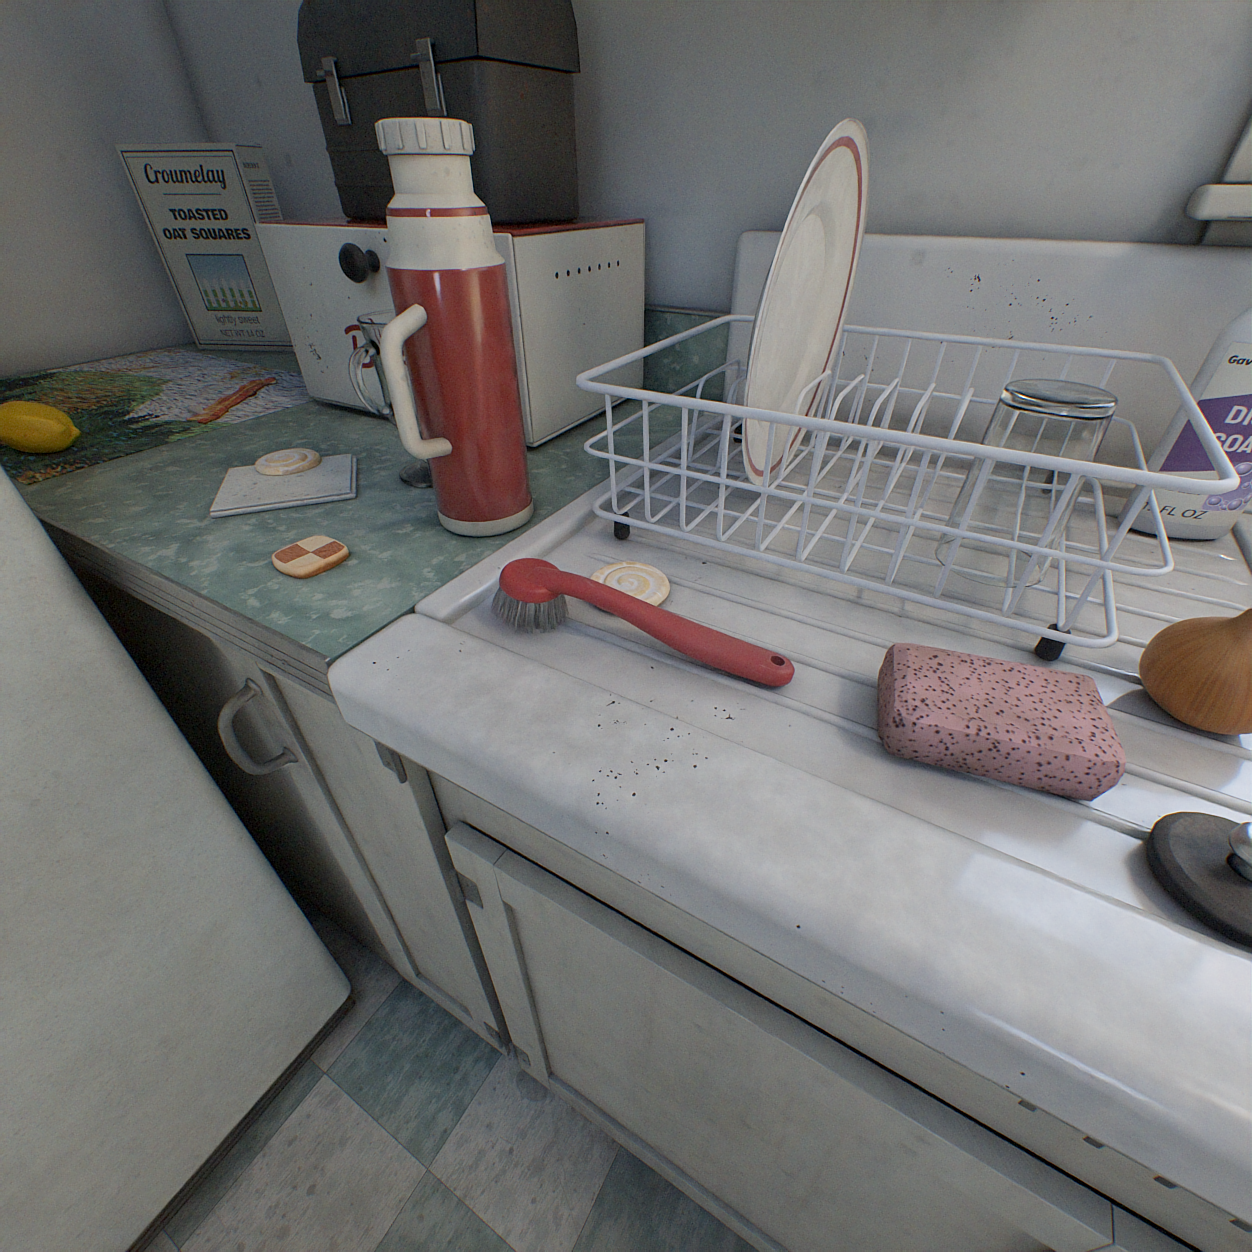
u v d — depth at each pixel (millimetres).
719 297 731
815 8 553
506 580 371
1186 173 493
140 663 828
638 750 297
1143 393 551
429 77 515
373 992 1045
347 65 571
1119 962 216
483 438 437
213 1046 728
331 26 566
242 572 445
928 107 550
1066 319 552
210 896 659
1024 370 587
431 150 345
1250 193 444
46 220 884
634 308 722
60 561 460
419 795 498
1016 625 355
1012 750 274
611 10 634
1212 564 460
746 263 664
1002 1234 385
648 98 659
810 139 606
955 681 303
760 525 409
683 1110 594
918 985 217
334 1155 870
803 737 319
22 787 479
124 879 572
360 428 703
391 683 337
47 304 912
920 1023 226
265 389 833
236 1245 797
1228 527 478
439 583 432
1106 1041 197
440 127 341
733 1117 529
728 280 716
